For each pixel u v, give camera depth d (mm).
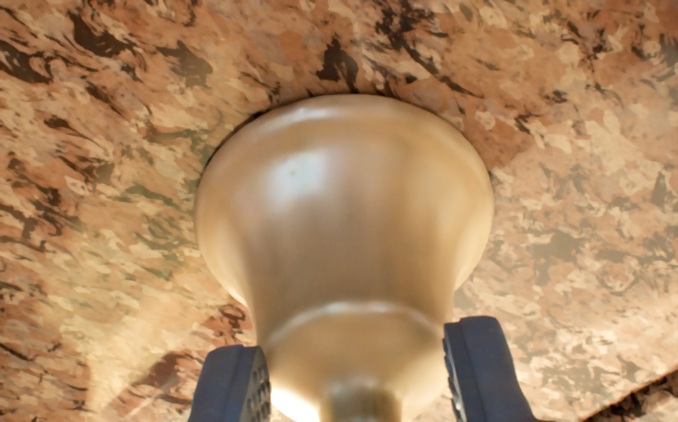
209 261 195
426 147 173
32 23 158
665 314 230
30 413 244
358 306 145
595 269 216
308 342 146
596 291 222
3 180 184
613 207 201
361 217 160
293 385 151
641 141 187
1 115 172
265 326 154
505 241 206
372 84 172
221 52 165
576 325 231
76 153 180
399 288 150
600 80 175
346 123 169
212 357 142
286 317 149
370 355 145
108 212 192
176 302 215
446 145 176
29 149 178
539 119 181
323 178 166
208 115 175
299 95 173
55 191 187
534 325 230
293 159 169
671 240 210
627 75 174
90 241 198
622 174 193
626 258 213
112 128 176
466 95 175
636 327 233
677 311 230
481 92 175
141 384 238
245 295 175
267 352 151
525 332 232
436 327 150
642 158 190
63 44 161
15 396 238
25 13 156
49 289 209
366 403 142
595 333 234
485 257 210
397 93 174
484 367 126
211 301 215
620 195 198
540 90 176
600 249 210
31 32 159
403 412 154
